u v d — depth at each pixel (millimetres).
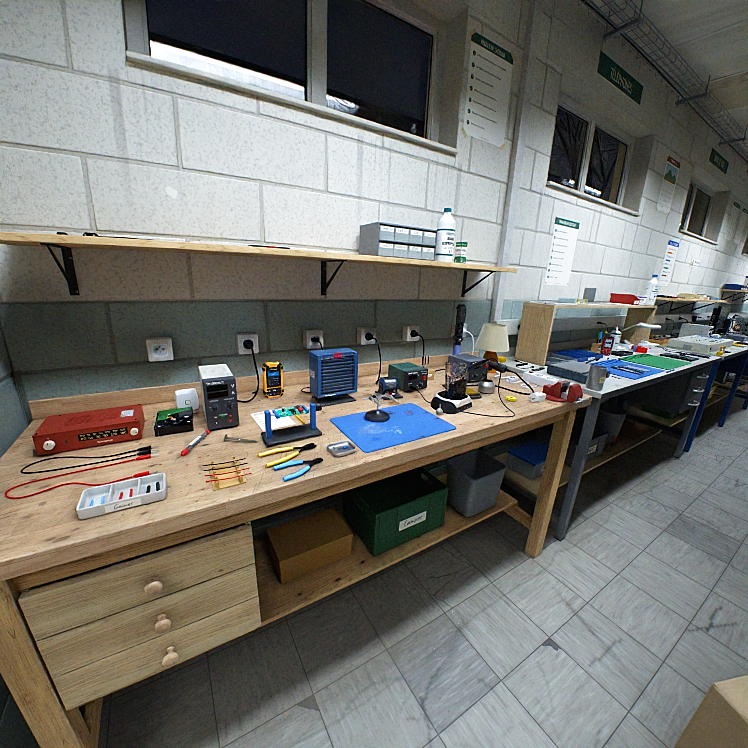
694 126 2726
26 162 854
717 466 2637
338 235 1370
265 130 1130
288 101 1125
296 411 961
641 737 986
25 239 735
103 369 1076
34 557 533
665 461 2694
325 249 1361
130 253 1031
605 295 2649
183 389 1123
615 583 1549
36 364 981
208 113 1034
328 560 1345
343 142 1277
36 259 919
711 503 2162
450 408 1194
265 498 735
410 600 1441
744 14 1650
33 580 581
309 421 1083
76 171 913
